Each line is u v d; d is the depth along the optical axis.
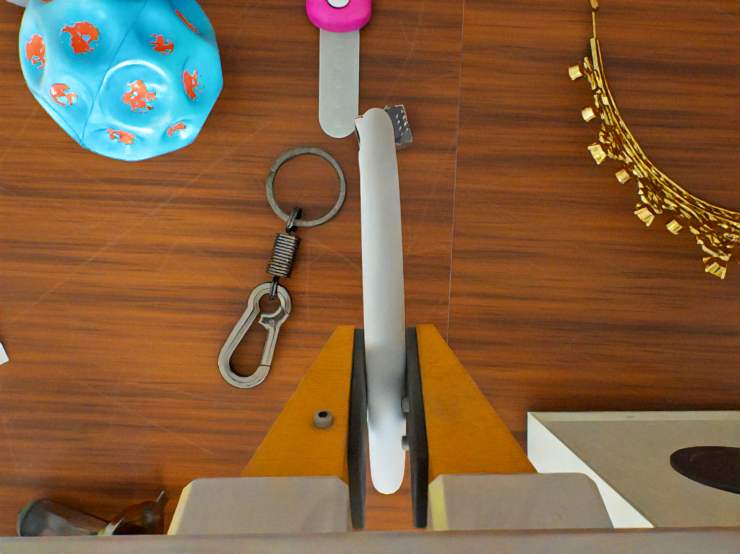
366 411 0.102
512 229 0.245
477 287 0.245
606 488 0.163
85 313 0.245
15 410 0.246
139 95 0.190
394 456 0.107
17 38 0.242
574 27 0.242
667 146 0.244
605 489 0.164
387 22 0.242
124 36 0.176
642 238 0.245
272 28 0.242
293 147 0.243
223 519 0.061
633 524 0.146
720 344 0.247
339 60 0.238
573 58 0.243
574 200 0.245
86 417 0.246
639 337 0.246
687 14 0.242
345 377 0.089
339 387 0.087
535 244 0.245
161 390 0.246
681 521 0.146
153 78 0.187
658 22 0.243
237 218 0.244
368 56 0.242
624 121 0.244
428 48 0.242
